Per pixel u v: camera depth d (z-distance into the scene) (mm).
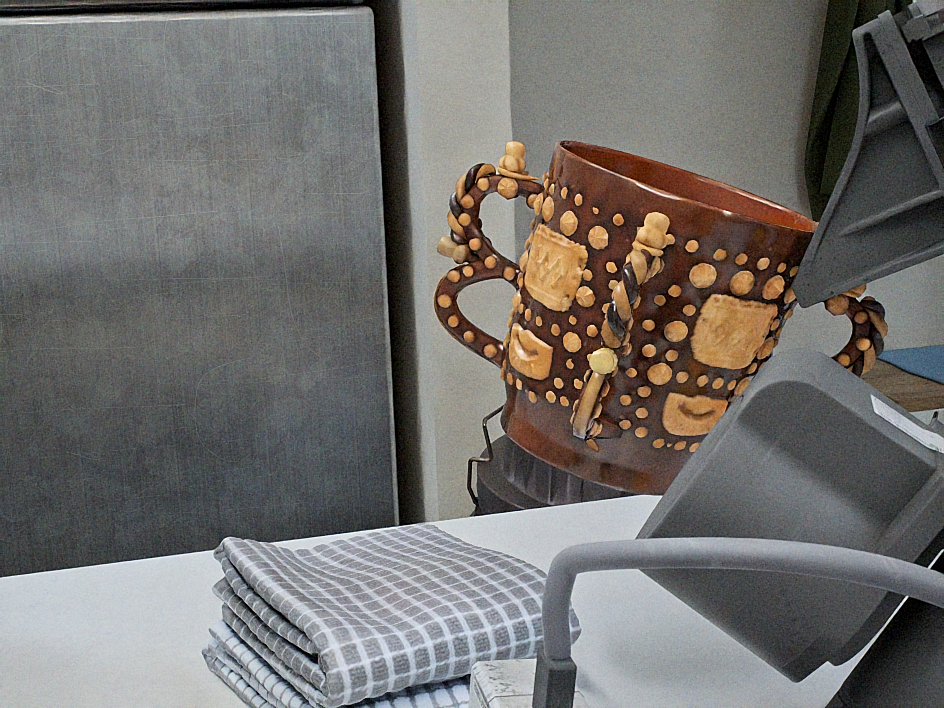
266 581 711
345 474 1835
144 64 1651
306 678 661
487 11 1704
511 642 681
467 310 1780
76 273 1679
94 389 1715
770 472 322
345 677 636
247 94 1693
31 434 1704
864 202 582
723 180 2746
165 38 1651
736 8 2677
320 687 647
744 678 744
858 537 319
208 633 829
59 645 819
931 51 564
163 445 1755
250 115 1700
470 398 1807
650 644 791
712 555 286
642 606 845
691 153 2714
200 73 1672
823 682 736
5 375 1680
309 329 1778
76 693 756
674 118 2688
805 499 321
